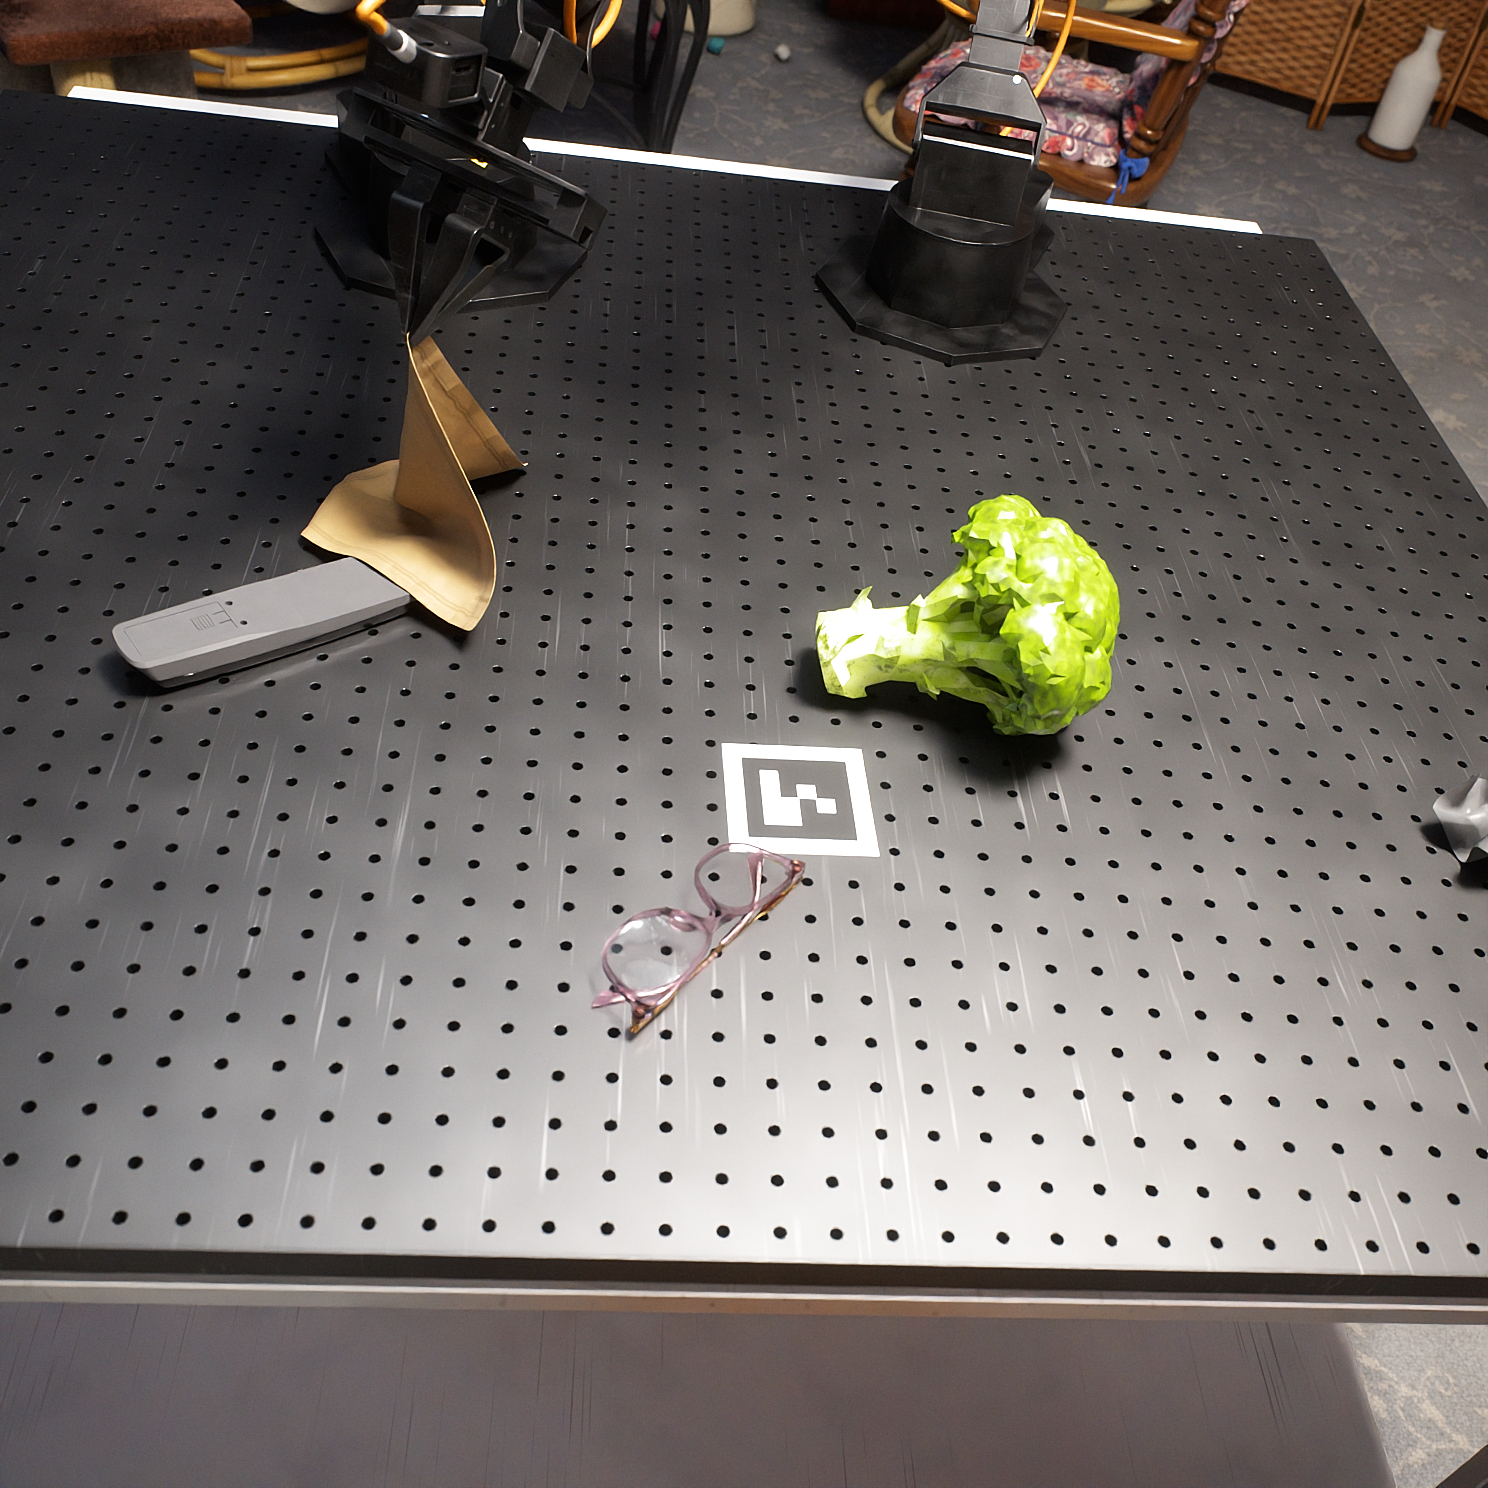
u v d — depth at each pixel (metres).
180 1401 1.112
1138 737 0.926
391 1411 1.127
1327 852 0.876
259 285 1.160
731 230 1.335
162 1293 0.666
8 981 0.695
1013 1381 1.210
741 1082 0.711
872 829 0.839
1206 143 3.805
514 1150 0.670
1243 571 1.068
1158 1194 0.699
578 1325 1.193
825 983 0.759
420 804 0.806
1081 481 1.123
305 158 1.321
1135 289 1.362
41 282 1.120
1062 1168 0.702
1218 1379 1.235
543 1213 0.650
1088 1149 0.711
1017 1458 1.167
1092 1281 0.679
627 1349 1.185
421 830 0.794
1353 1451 1.207
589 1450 1.127
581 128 3.353
